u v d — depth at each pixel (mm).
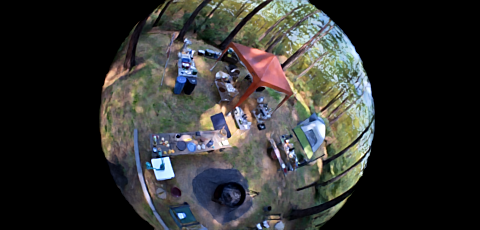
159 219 1298
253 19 34112
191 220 1709
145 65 3647
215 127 4303
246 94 4293
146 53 3951
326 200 5839
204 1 3817
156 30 5534
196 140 2784
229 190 3009
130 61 2630
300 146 7720
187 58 4215
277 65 4956
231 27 15711
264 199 3651
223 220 2418
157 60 4254
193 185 2726
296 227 2958
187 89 4055
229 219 2528
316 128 7417
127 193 1103
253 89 4142
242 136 4908
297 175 5655
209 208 2508
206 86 5317
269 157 5140
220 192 2689
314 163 7468
